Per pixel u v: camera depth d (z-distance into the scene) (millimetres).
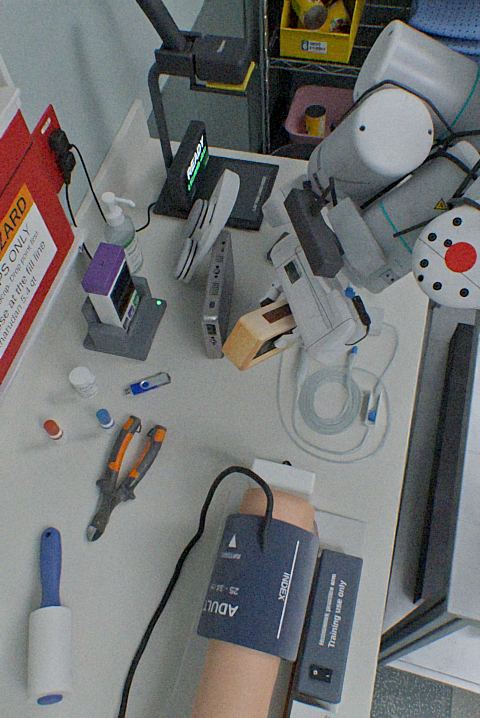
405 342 1012
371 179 743
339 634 747
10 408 958
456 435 1629
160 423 963
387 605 1528
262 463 742
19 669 803
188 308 1068
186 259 1036
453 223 602
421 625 924
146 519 890
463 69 734
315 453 925
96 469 931
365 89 745
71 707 779
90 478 925
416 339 1013
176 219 1171
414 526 1618
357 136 702
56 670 745
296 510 737
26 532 890
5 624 831
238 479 912
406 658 1469
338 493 893
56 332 1053
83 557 868
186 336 1040
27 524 896
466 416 941
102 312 948
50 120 926
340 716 758
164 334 1044
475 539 825
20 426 974
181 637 811
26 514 903
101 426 966
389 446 925
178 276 1065
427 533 1535
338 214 776
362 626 806
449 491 1556
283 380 989
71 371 958
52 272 768
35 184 693
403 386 973
